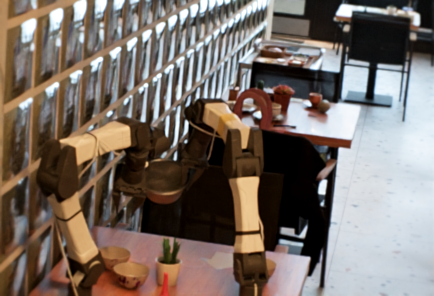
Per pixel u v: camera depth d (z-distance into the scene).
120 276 2.759
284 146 4.032
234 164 2.692
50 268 2.906
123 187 2.695
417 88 9.531
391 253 5.315
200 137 2.938
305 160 4.016
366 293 4.782
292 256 3.119
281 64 5.800
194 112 2.904
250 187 2.709
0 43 2.304
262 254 2.704
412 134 7.807
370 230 5.635
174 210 3.640
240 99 4.434
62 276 2.831
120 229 3.488
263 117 4.451
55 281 2.794
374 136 7.648
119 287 2.794
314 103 5.041
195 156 2.970
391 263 5.177
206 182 3.624
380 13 7.962
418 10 11.383
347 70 10.074
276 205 3.582
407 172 6.794
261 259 2.705
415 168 6.903
